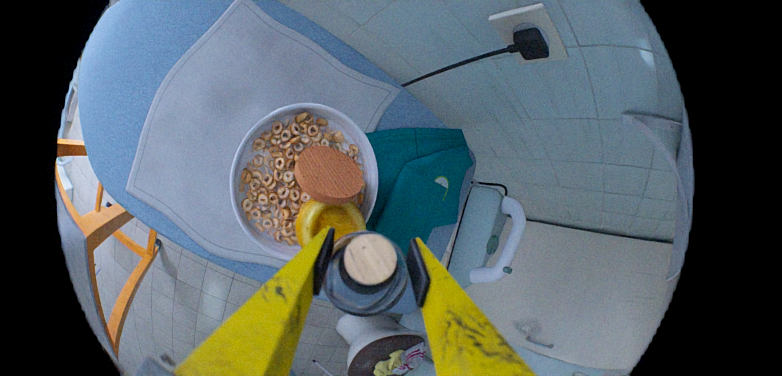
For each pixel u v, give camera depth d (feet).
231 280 3.243
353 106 1.106
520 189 2.291
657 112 0.363
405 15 0.974
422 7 0.881
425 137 1.351
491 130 1.608
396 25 1.068
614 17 0.274
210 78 0.752
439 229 1.481
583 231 2.213
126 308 0.844
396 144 1.250
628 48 0.325
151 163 0.641
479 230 1.525
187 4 0.585
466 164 1.507
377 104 1.178
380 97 1.182
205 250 0.798
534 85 0.980
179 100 0.685
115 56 0.379
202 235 0.789
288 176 0.822
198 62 0.707
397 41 1.190
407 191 1.248
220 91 0.783
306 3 1.079
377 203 1.216
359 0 0.966
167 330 2.371
